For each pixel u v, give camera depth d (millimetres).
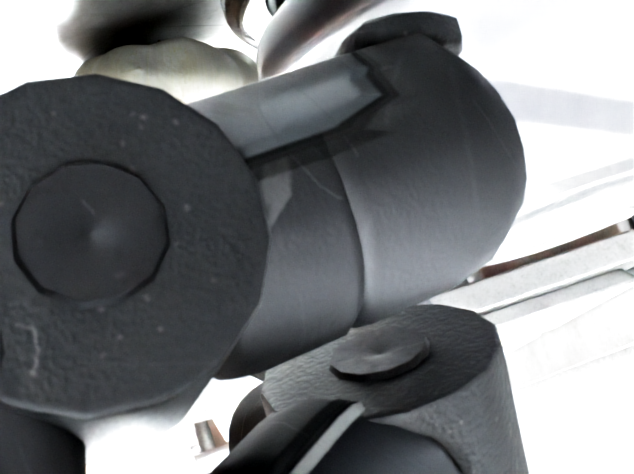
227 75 255
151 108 56
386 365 70
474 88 63
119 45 267
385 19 68
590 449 1971
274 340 59
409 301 64
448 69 64
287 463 61
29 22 240
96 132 55
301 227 57
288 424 65
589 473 2019
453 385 67
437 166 61
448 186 61
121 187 53
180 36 274
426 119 61
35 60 259
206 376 52
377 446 63
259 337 58
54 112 54
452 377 68
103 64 251
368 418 65
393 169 59
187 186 55
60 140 54
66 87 55
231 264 54
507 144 64
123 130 55
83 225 52
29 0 231
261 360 60
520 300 1384
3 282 50
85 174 53
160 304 52
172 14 260
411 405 66
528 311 1383
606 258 1376
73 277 51
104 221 53
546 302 1392
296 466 61
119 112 55
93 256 52
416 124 61
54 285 50
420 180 60
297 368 74
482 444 68
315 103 61
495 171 63
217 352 52
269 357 60
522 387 2296
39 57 258
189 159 55
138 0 247
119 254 52
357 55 65
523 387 2289
